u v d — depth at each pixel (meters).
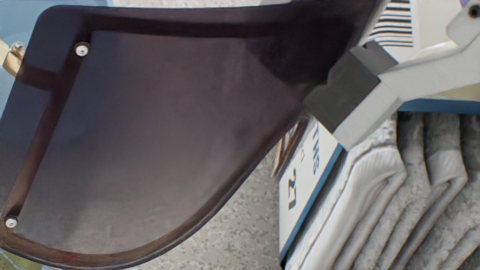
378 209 0.368
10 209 0.256
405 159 0.356
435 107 0.356
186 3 0.536
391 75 0.255
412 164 0.354
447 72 0.247
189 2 0.536
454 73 0.247
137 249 0.277
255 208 0.496
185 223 0.280
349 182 0.369
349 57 0.259
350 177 0.368
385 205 0.366
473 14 0.240
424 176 0.353
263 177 0.502
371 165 0.353
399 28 0.368
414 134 0.359
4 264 0.478
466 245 0.370
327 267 0.408
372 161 0.353
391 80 0.255
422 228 0.382
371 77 0.257
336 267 0.410
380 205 0.366
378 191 0.361
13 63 0.236
